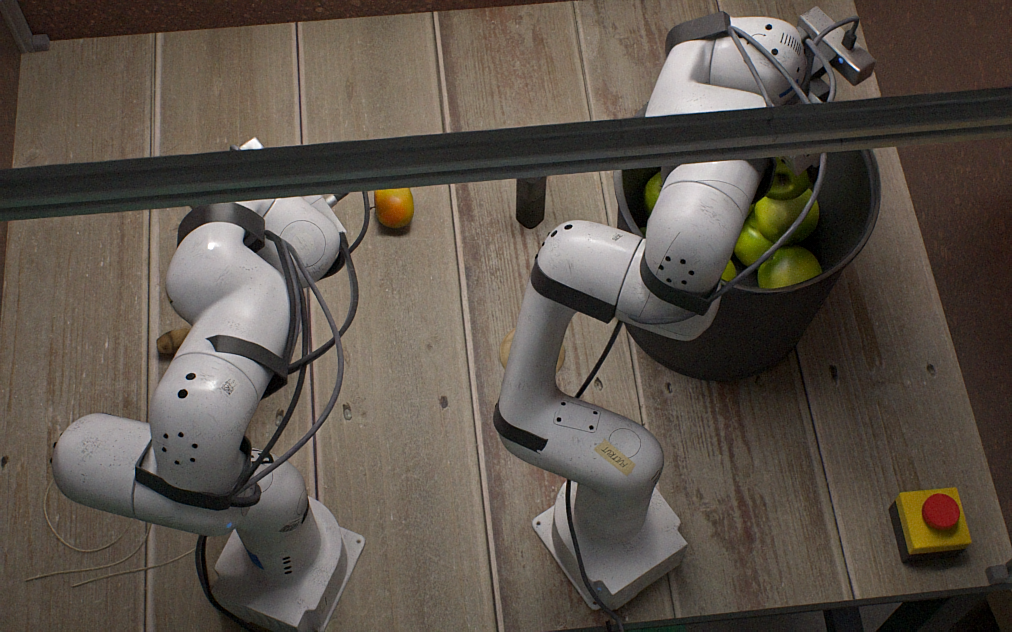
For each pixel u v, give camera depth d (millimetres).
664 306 1219
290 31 1938
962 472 1635
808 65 1294
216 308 1140
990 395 1614
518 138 706
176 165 695
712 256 1165
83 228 1782
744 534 1596
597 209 1804
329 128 1860
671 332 1249
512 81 1901
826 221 1658
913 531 1543
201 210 1181
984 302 1607
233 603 1485
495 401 1672
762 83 1242
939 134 724
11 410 1660
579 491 1439
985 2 1530
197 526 1131
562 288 1258
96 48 1920
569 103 1884
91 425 1149
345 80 1899
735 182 1189
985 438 1640
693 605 1555
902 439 1654
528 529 1596
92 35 1924
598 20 1953
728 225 1172
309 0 1909
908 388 1686
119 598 1552
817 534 1597
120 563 1571
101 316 1721
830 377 1692
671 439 1651
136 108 1872
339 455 1637
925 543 1536
